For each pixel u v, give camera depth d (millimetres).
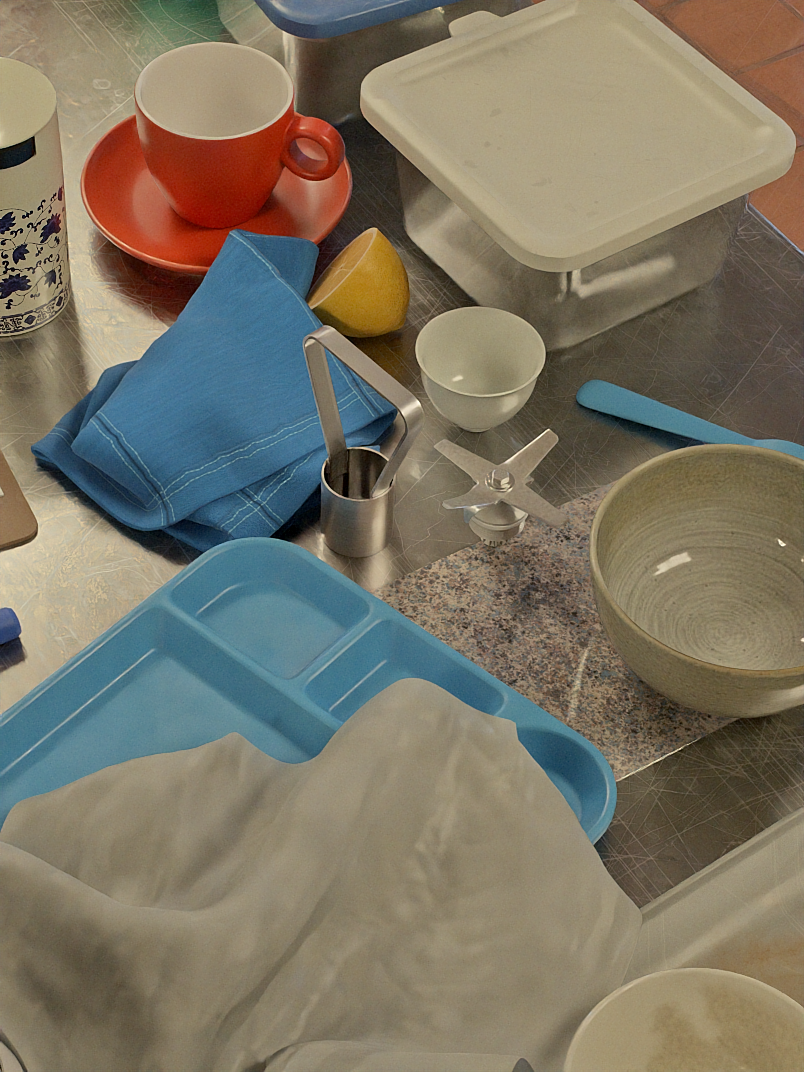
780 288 1361
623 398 1284
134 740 1120
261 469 1215
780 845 1079
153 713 1131
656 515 1185
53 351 1301
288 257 1315
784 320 1343
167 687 1142
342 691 1142
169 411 1218
